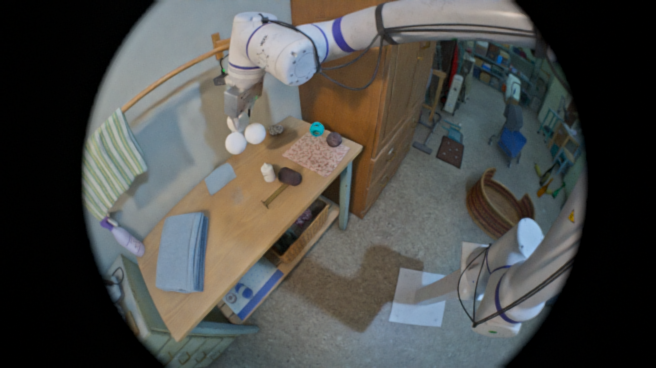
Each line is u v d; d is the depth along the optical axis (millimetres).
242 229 615
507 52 3241
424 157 1983
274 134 947
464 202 1598
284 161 821
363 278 1230
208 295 456
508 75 3371
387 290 1165
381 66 663
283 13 659
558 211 1374
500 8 112
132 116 372
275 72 305
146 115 424
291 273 1254
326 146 876
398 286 1167
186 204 674
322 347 921
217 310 993
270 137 933
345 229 1477
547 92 2751
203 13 392
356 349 908
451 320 959
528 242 338
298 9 650
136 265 504
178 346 409
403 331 965
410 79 952
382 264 1290
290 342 935
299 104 1094
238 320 835
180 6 299
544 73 2611
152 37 291
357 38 305
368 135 945
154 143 498
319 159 823
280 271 1054
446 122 2461
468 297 504
